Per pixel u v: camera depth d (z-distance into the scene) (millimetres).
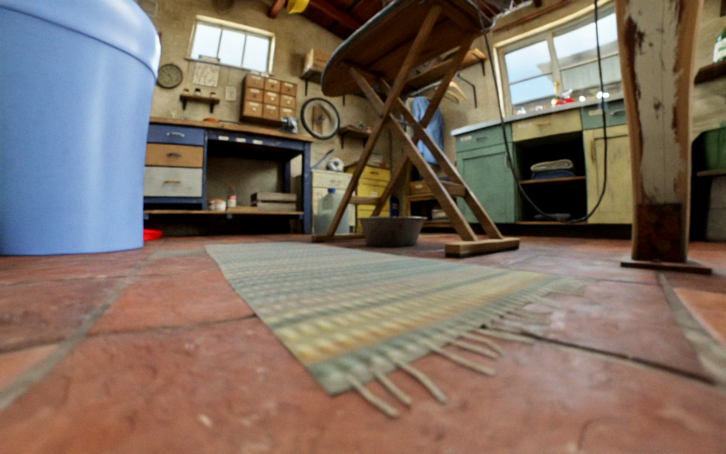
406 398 116
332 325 210
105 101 677
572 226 1599
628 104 423
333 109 3053
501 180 1951
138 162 859
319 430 97
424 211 3311
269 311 246
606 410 88
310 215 2646
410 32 931
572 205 1963
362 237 1414
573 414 90
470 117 2729
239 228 2579
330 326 207
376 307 257
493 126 1963
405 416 106
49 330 152
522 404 105
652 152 398
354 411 111
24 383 102
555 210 2084
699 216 1198
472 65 2638
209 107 2326
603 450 70
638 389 97
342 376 139
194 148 1806
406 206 3010
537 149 1966
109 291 276
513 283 343
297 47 2834
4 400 93
